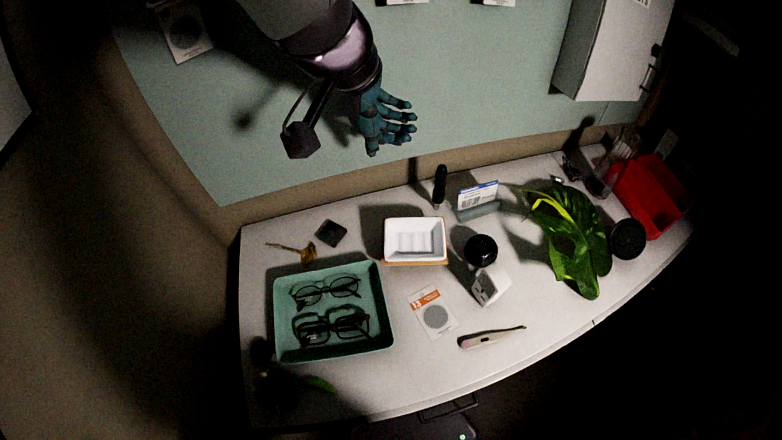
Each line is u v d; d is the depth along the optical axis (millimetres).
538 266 482
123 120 279
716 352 716
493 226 547
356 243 540
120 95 247
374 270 495
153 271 326
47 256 114
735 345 516
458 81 421
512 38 366
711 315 908
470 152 609
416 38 341
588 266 431
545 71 434
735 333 671
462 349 402
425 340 417
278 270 509
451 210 579
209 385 361
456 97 448
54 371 72
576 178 603
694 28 266
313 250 533
